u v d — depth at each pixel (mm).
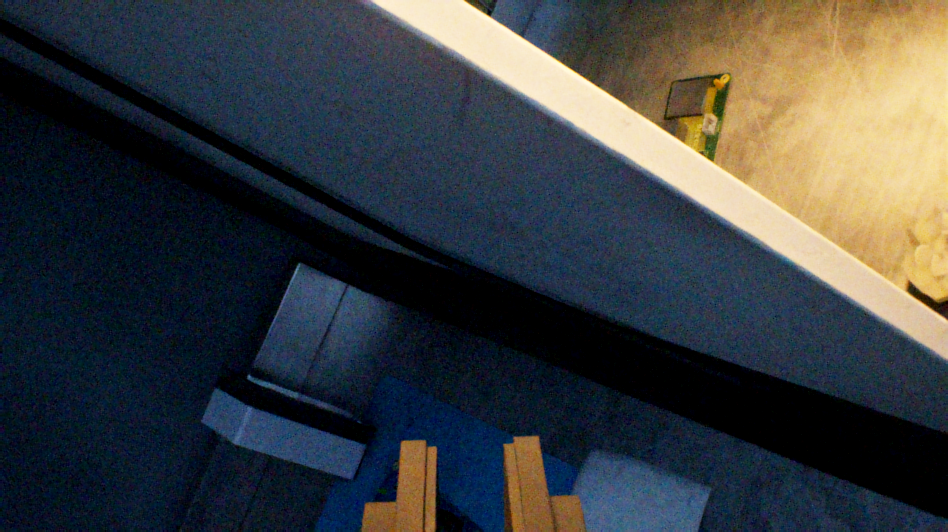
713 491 583
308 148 472
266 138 501
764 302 356
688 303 434
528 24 846
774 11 663
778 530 545
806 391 562
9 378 747
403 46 237
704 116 667
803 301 324
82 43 452
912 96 566
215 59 353
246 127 493
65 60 488
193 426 861
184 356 842
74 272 765
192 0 281
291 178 588
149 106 521
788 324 378
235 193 843
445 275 1017
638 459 628
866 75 593
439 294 1017
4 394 747
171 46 365
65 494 795
